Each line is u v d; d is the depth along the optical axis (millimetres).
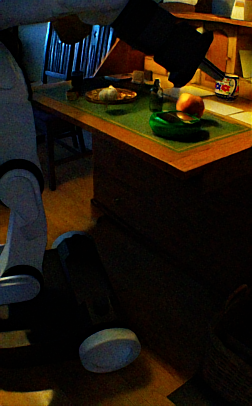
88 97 1081
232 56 1200
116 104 1061
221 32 1189
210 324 924
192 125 810
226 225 1120
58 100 1108
